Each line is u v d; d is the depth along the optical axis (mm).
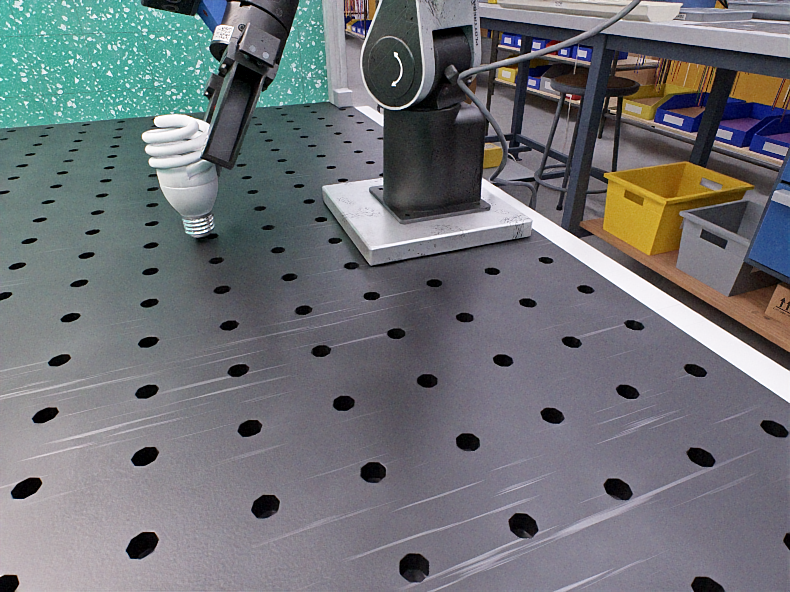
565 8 1780
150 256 437
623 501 233
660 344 331
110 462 252
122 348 329
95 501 234
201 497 235
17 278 406
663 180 2022
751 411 280
